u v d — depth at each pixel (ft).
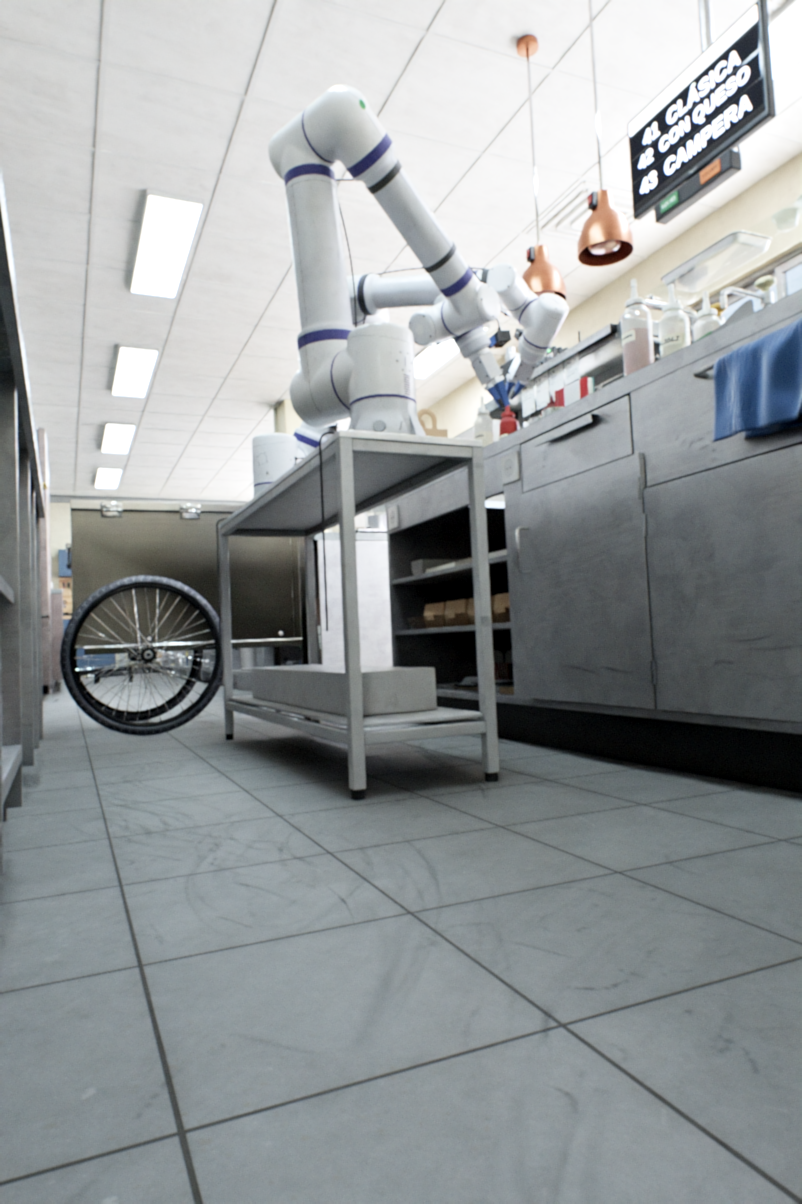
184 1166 1.561
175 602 9.955
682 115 7.488
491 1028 2.059
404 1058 1.930
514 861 3.581
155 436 28.690
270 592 10.692
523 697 7.189
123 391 23.359
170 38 10.111
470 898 3.097
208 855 3.921
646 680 5.595
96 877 3.620
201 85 10.956
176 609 10.213
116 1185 1.514
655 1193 1.429
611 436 5.976
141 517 10.131
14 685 4.953
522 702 7.327
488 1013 2.142
